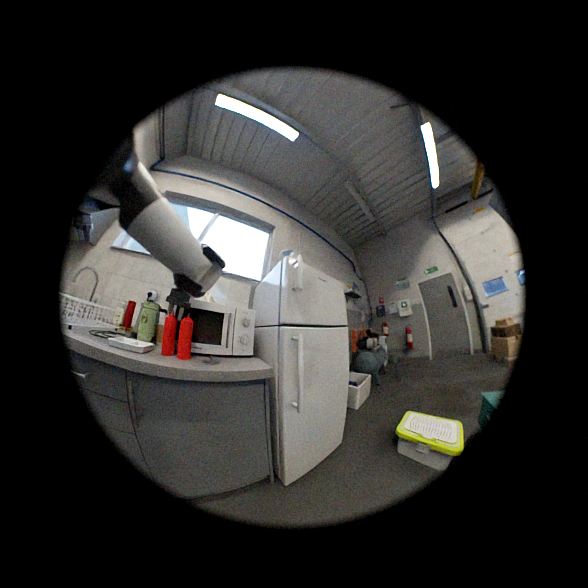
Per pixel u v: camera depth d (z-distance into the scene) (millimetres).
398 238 2323
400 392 798
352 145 788
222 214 1120
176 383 187
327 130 631
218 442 162
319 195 2024
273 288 603
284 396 334
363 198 1873
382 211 2047
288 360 392
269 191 1713
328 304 640
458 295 918
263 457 201
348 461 224
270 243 1463
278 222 1549
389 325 2375
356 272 3131
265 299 682
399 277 2314
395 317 2276
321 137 778
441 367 772
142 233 61
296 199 2213
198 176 813
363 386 941
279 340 441
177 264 131
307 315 514
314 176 1604
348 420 655
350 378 1364
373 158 895
